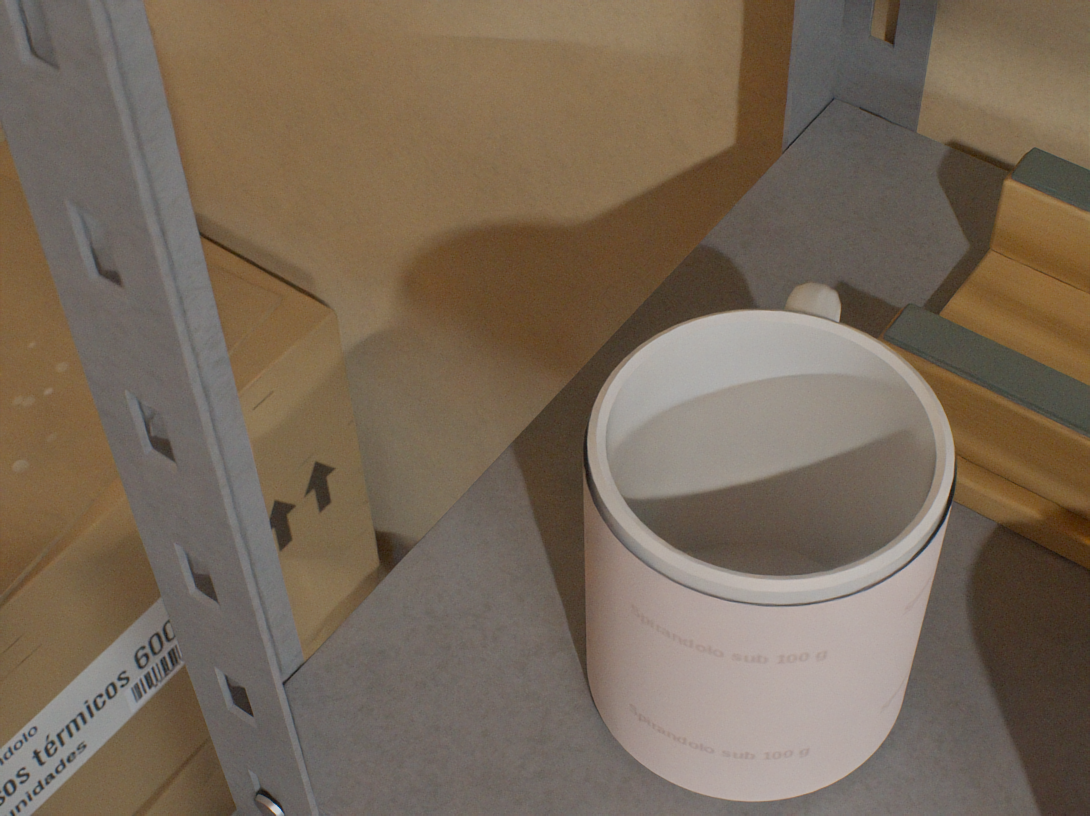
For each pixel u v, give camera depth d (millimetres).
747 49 637
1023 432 470
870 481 440
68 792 897
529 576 488
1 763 836
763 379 434
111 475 828
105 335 326
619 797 443
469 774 449
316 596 1022
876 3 586
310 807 441
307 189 885
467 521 501
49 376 870
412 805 444
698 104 672
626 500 443
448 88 761
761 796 435
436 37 742
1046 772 442
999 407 470
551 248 792
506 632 477
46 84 276
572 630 476
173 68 888
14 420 852
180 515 363
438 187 814
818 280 558
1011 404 467
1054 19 546
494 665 470
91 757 899
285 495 940
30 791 868
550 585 486
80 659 851
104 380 341
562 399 530
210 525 356
